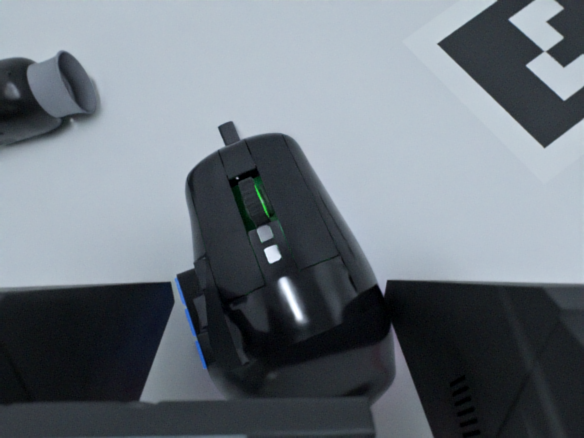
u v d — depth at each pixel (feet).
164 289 0.452
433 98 0.606
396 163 0.585
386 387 0.440
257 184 0.573
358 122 0.607
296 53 0.649
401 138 0.594
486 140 0.581
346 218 0.572
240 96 0.638
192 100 0.645
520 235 0.543
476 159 0.575
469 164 0.574
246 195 0.470
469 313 0.275
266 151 0.515
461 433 0.288
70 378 0.249
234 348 0.422
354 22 0.653
